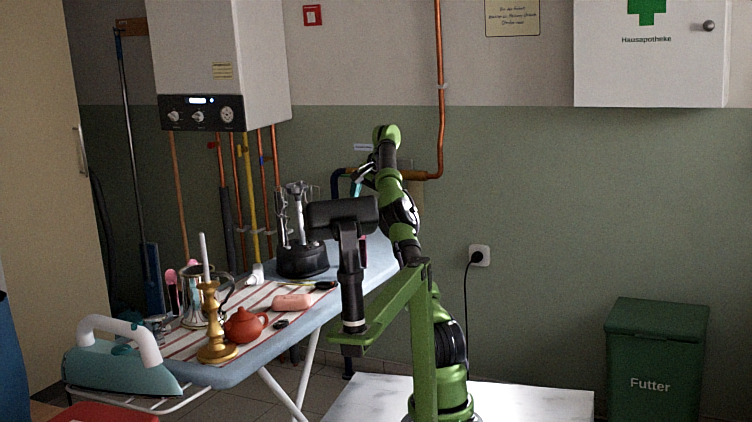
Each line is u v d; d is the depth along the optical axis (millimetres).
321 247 2171
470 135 3017
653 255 2799
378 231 2529
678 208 2715
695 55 2416
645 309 2694
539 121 2874
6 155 3120
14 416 1438
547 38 2783
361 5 3098
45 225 3304
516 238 3035
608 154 2784
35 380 3312
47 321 3346
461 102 3002
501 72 2896
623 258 2854
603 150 2789
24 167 3196
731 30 2495
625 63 2522
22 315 3235
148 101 3762
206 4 3043
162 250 3972
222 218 3623
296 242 2236
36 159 3243
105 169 4020
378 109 3179
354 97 3219
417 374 1321
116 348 1609
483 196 3057
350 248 985
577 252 2932
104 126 3945
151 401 3410
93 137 4003
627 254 2843
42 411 1545
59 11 3288
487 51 2901
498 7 2837
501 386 1828
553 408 1715
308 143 3383
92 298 3551
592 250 2902
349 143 3285
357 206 1014
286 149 3446
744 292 2680
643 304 2737
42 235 3295
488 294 3155
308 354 2253
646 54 2485
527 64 2842
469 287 3188
